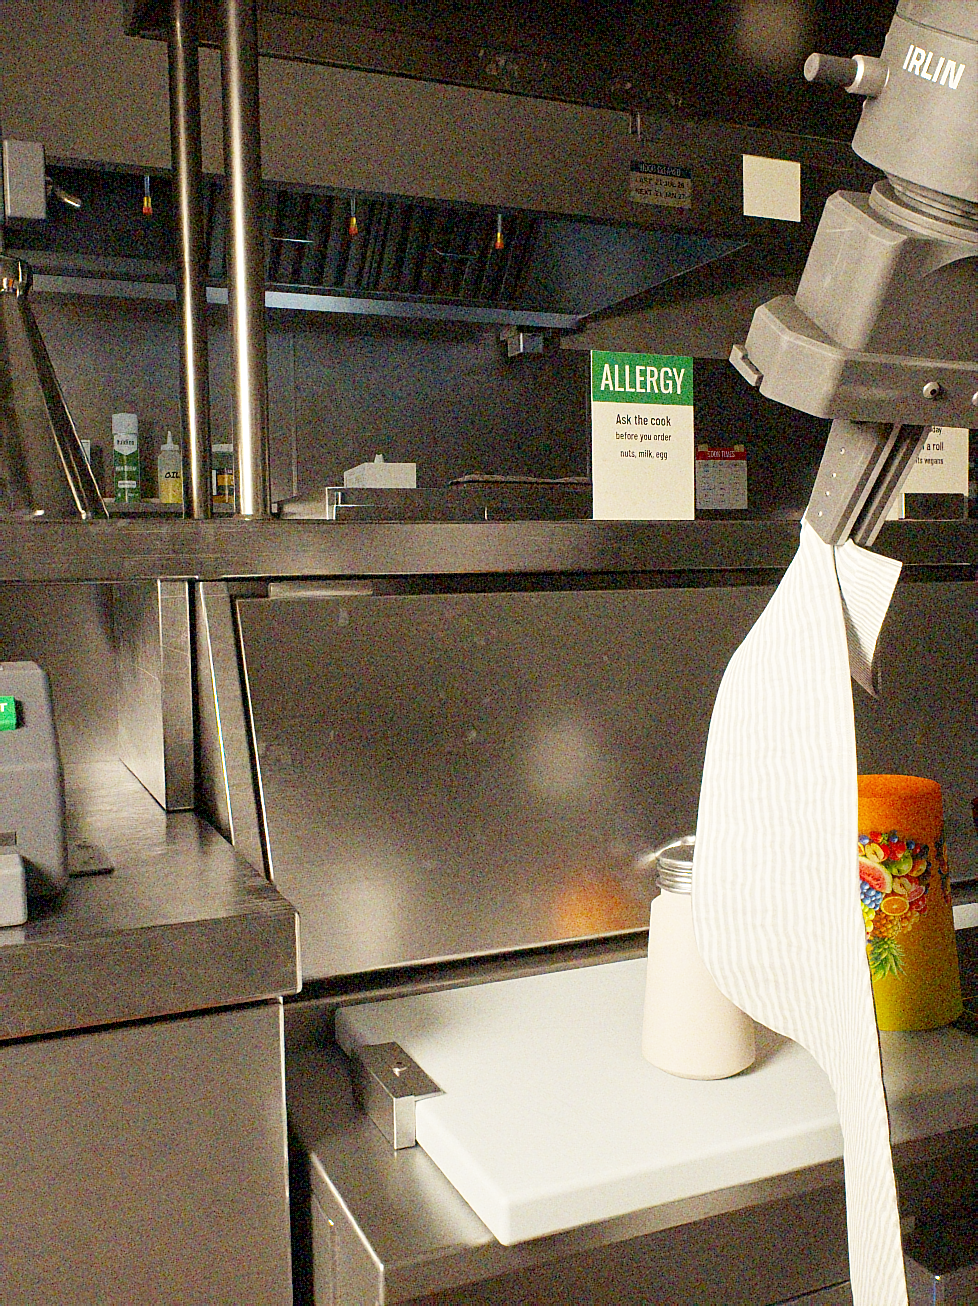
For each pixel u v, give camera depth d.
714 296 4.123
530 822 0.792
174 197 1.005
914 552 1.013
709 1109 0.555
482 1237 0.491
